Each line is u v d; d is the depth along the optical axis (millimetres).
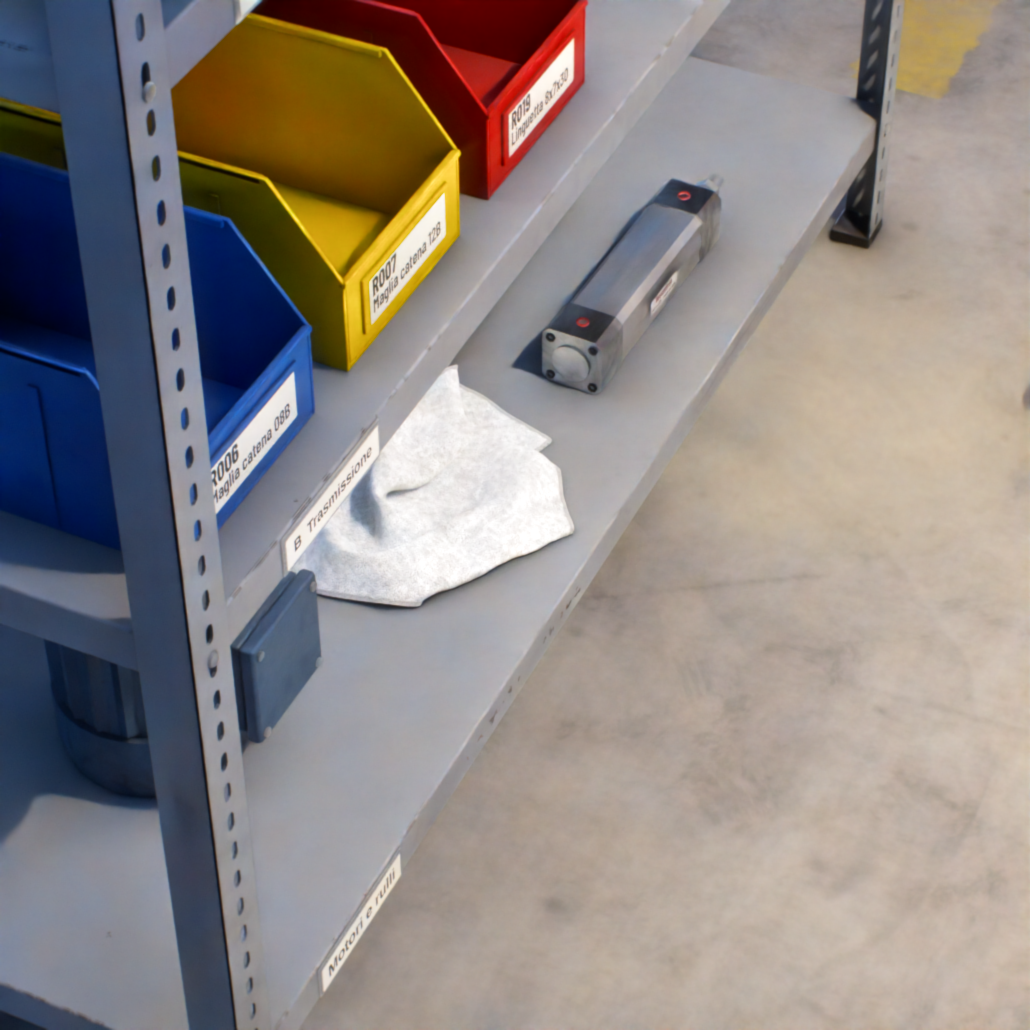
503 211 1730
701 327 2252
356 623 1995
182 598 1407
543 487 2091
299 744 1907
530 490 2079
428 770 1889
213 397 1588
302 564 2038
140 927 1786
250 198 1556
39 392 1441
